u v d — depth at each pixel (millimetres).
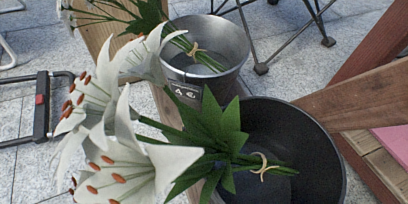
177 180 261
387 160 558
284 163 435
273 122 444
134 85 935
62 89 906
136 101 884
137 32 428
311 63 1066
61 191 665
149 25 445
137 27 420
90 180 168
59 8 369
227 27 560
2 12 1212
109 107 159
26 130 785
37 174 693
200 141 266
